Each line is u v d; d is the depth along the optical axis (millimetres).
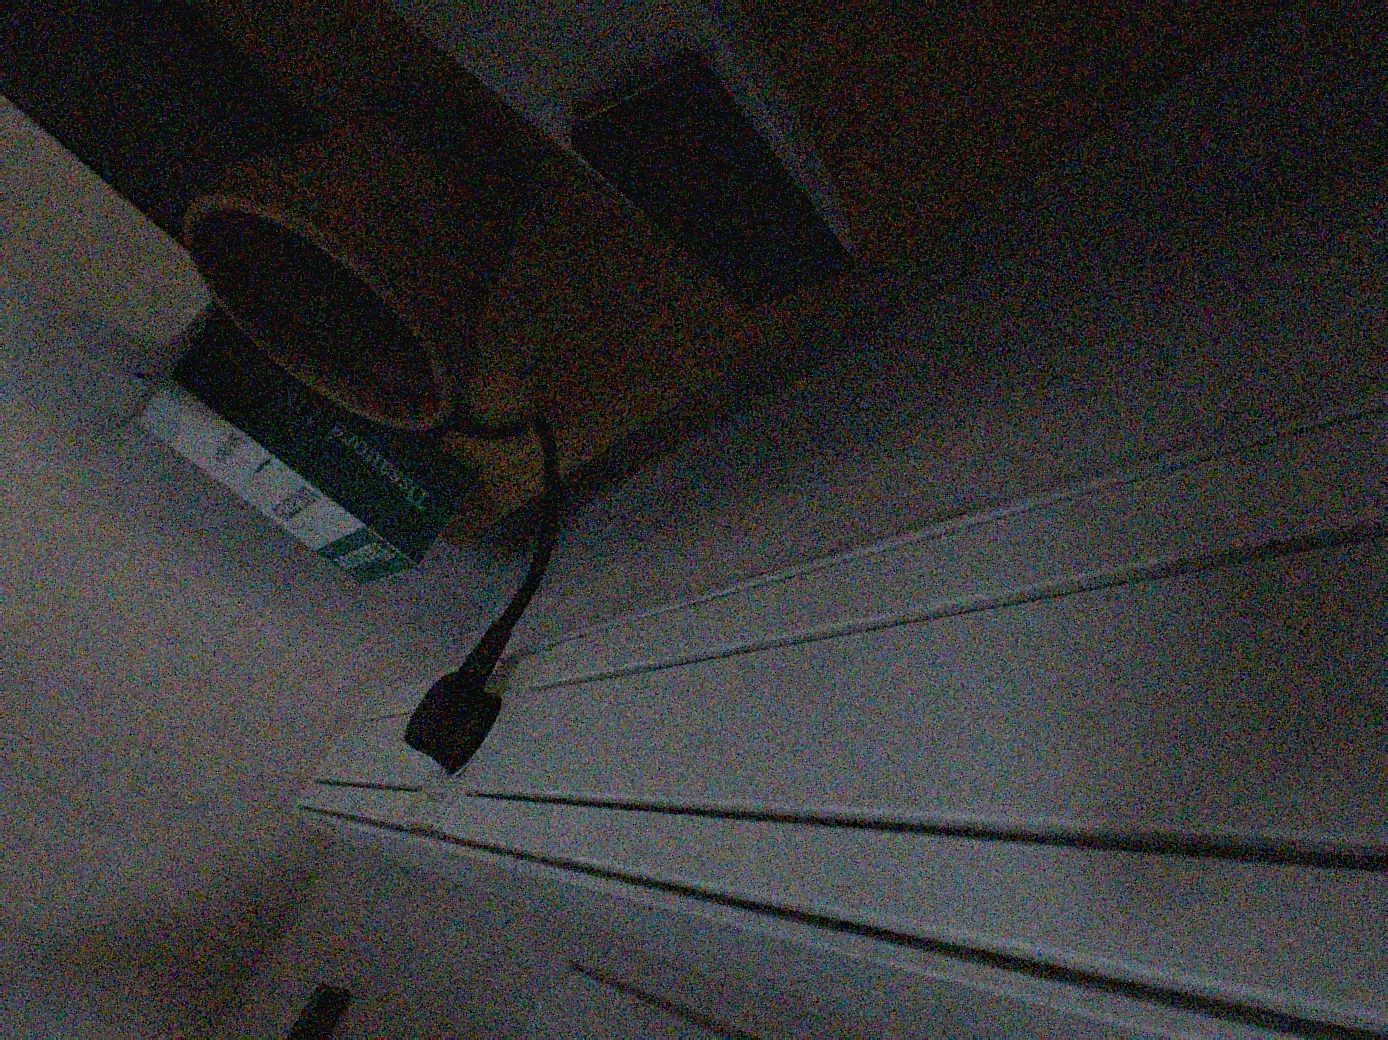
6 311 389
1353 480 140
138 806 703
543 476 610
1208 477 164
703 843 220
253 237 380
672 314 424
